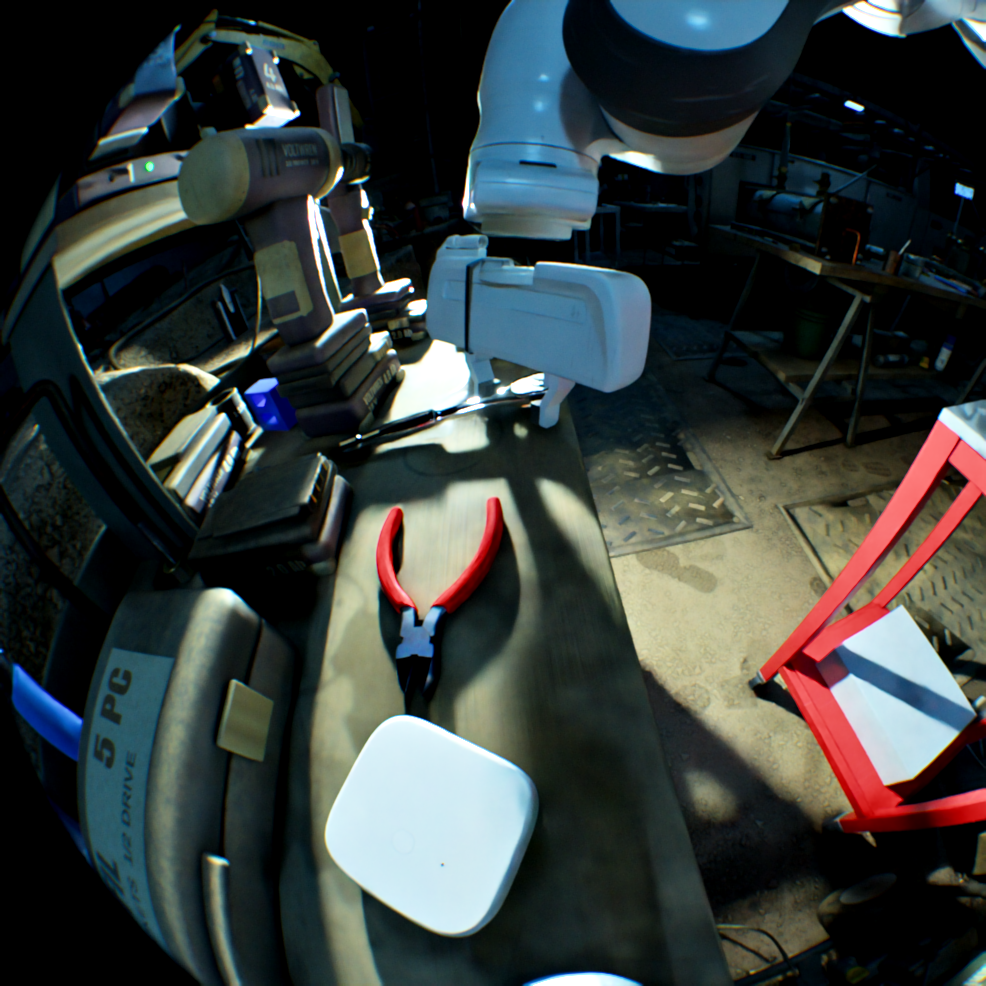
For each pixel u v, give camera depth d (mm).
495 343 261
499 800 108
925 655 638
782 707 880
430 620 171
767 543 1281
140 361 455
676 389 2028
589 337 220
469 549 214
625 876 102
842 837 610
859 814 523
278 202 170
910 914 405
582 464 267
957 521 594
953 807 314
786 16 65
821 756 771
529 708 152
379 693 151
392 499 244
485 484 253
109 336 1754
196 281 2522
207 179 105
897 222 2602
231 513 172
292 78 1803
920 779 525
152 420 268
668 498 1438
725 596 1140
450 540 219
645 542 1292
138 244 146
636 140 157
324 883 83
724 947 460
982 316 3621
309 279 226
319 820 103
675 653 1015
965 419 313
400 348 442
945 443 336
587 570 205
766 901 530
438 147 3376
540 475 259
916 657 639
